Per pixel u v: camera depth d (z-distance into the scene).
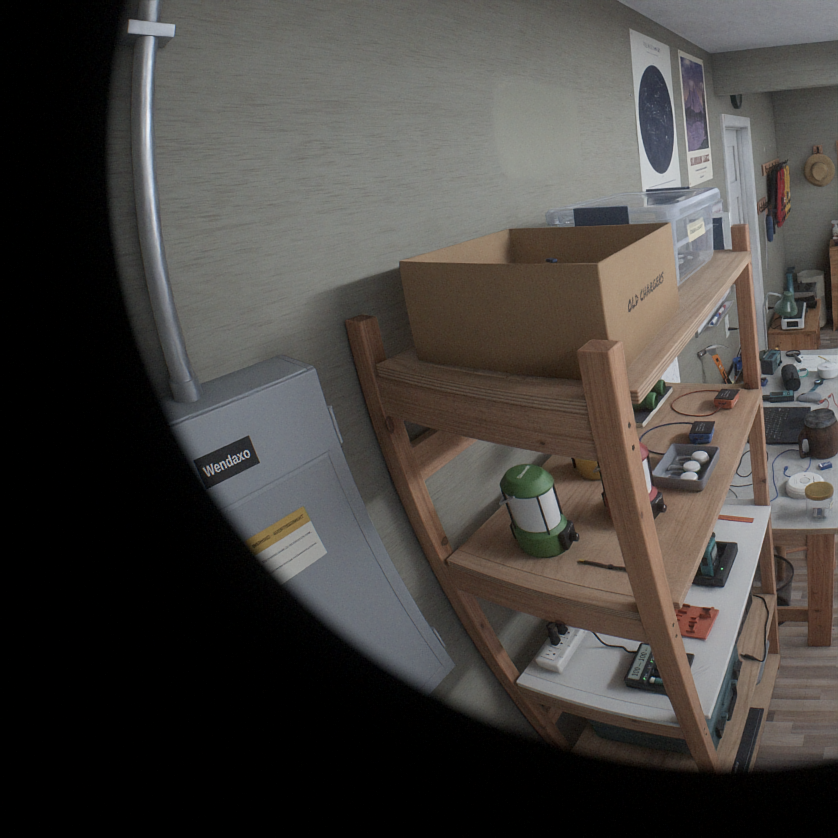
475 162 1.009
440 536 0.634
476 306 0.615
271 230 0.522
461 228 0.946
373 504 0.575
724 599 0.940
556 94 1.359
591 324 0.589
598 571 0.639
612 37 1.743
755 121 4.532
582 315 0.591
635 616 0.548
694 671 0.705
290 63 0.569
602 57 1.658
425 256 0.691
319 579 0.352
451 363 0.627
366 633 0.371
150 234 0.305
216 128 0.442
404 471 0.612
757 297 4.113
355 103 0.700
